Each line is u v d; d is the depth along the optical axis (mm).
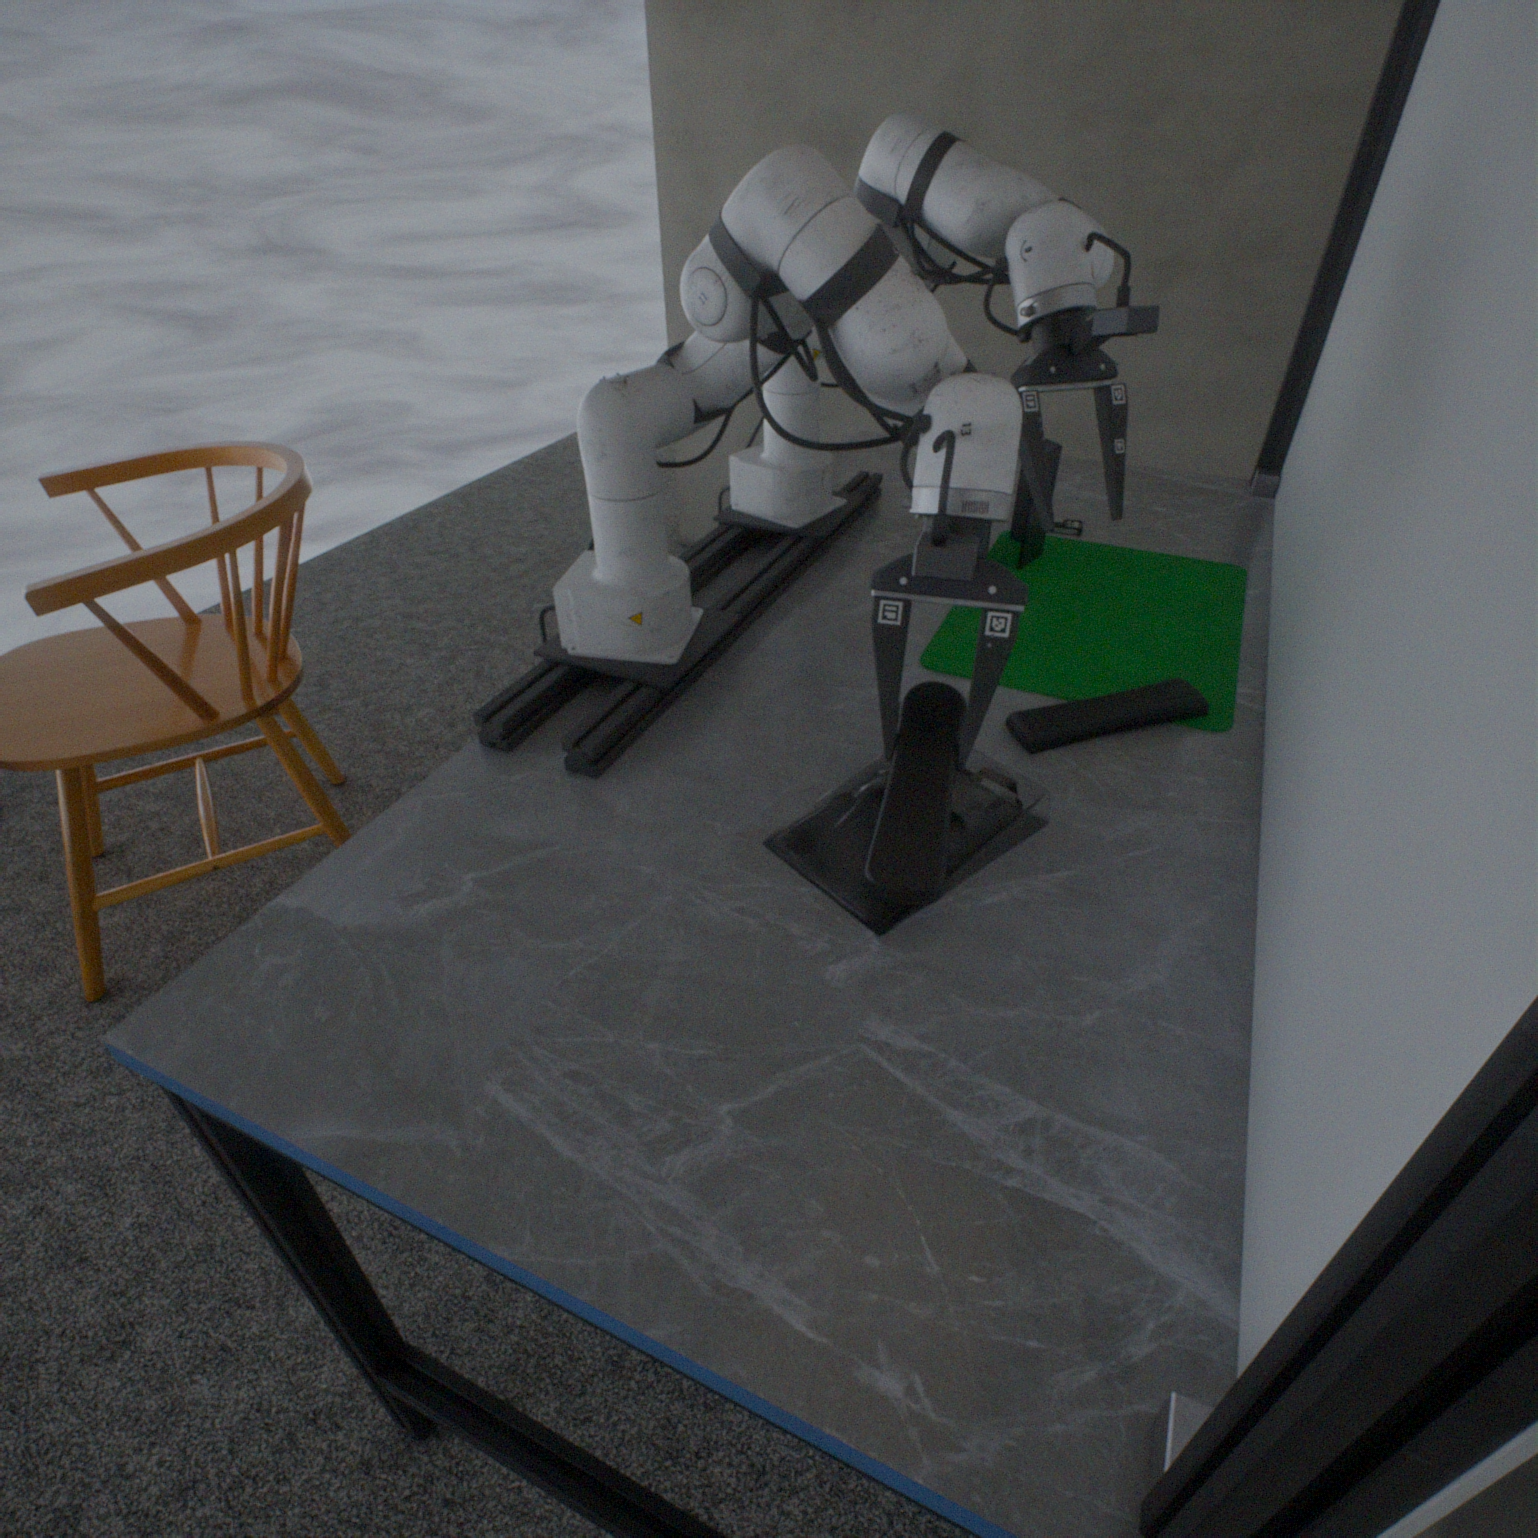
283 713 2037
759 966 713
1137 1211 555
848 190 673
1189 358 2381
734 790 894
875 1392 479
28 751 1474
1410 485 634
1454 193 753
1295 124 2046
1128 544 1366
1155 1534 422
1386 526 671
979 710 741
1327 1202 423
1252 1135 583
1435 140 912
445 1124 606
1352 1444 290
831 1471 1121
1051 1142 592
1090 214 2303
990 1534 445
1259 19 1979
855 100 2388
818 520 1332
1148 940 732
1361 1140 403
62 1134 1496
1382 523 687
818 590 1250
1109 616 1171
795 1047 653
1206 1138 593
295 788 2238
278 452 1676
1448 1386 252
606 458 898
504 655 2760
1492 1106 218
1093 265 895
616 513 933
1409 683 514
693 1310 512
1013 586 705
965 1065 639
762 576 1194
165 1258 1334
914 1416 471
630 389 883
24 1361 1227
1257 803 870
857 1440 462
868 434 1814
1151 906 762
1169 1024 666
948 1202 561
